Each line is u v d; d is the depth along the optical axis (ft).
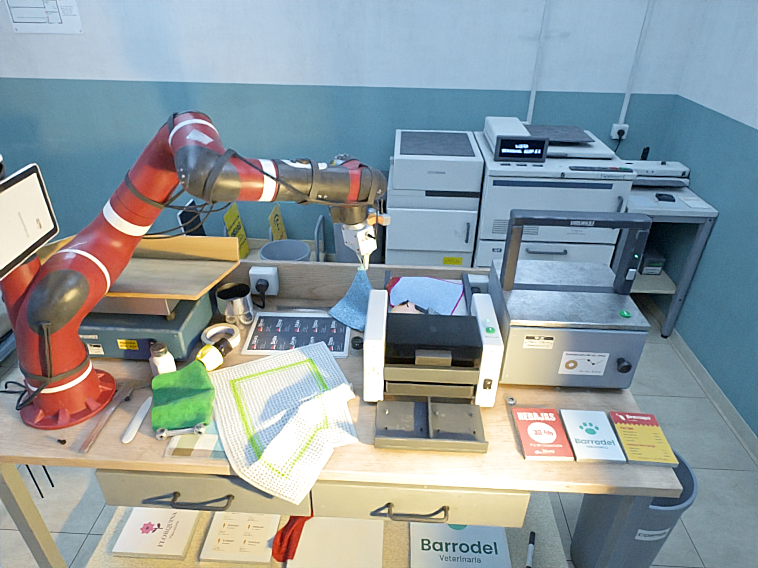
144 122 10.804
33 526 4.365
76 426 3.960
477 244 9.229
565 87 10.054
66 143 11.120
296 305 5.454
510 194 8.567
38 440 3.836
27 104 10.728
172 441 3.842
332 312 5.252
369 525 5.712
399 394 4.118
